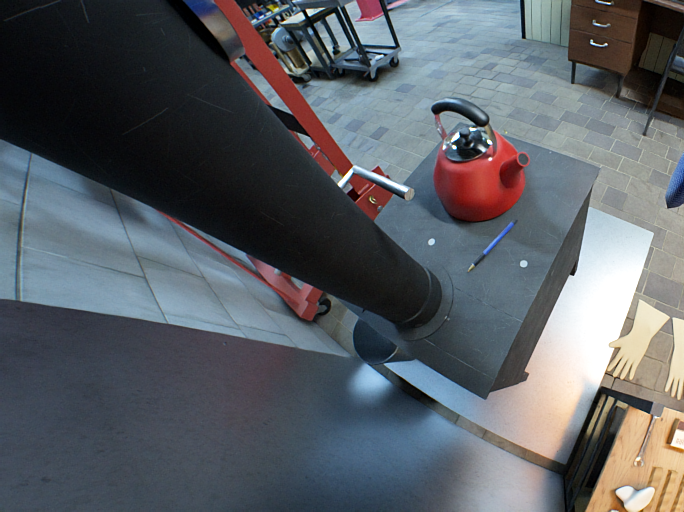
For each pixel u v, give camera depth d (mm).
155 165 58
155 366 163
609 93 1801
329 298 984
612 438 787
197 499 105
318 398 426
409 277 346
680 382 1008
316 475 240
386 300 309
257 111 105
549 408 931
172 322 259
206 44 66
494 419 888
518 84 1764
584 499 698
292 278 986
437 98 1643
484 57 1935
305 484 213
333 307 970
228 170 93
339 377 594
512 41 2101
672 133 1671
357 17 2566
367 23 2416
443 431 705
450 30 2210
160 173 62
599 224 1301
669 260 1257
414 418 675
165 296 286
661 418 547
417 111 1571
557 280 735
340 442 350
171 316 266
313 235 174
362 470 320
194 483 112
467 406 895
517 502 492
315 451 282
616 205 1361
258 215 122
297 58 1621
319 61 1671
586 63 1601
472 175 447
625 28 1290
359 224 236
